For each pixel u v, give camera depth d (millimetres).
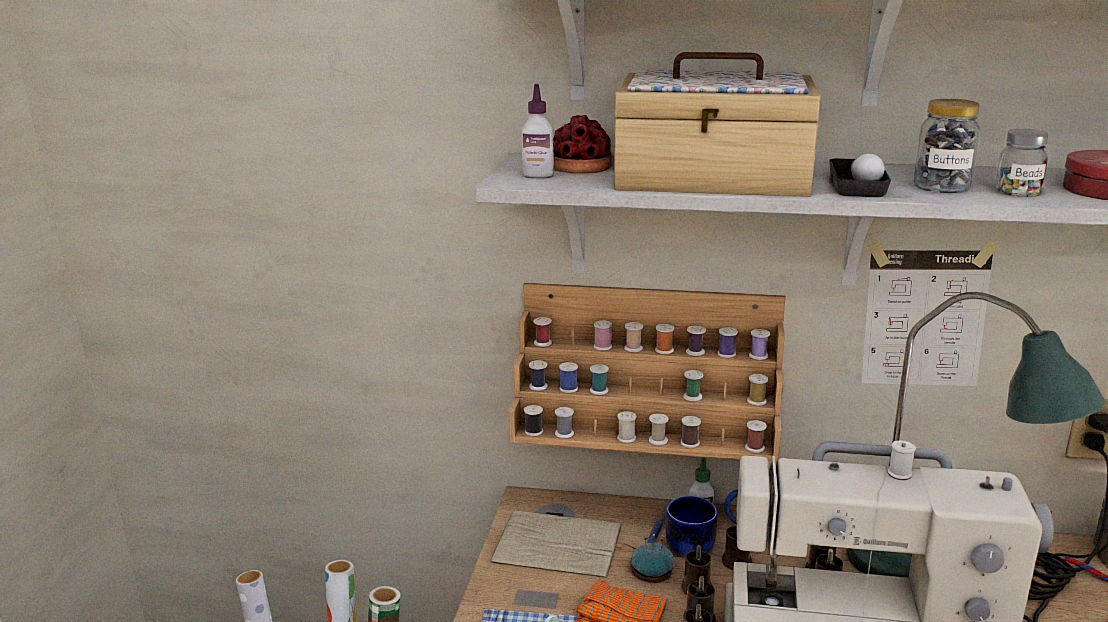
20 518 1775
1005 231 1533
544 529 1717
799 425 1727
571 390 1665
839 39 1464
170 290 1841
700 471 1700
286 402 1896
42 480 1829
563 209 1528
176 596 2150
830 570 1514
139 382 1938
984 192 1359
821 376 1683
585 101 1567
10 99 1693
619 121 1353
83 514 1957
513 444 1845
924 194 1353
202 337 1870
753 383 1604
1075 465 1667
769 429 1618
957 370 1636
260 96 1658
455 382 1813
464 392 1818
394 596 1542
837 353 1661
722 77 1411
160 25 1639
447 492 1914
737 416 1618
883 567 1579
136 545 2111
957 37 1435
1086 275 1539
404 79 1603
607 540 1681
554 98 1573
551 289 1695
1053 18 1404
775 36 1478
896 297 1604
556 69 1554
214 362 1888
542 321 1686
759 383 1596
